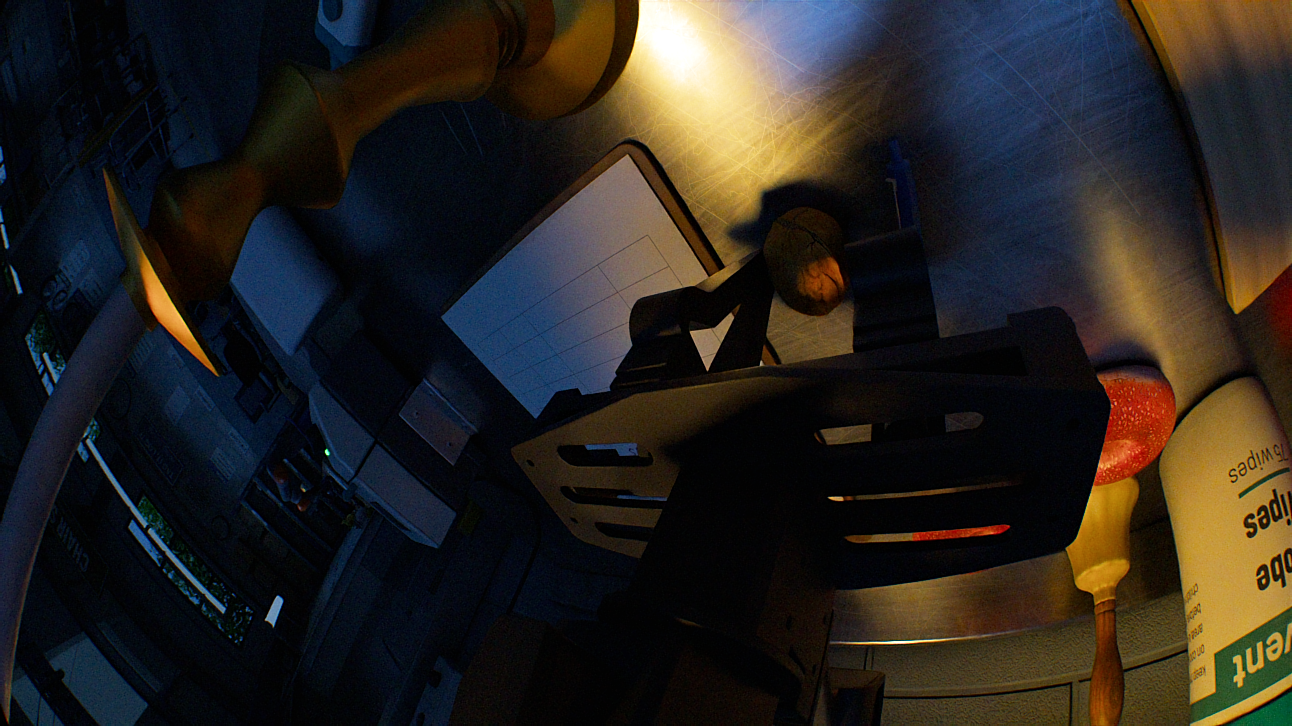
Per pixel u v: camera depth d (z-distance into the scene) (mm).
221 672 2483
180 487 2745
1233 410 99
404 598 2717
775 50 130
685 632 58
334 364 348
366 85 76
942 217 147
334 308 349
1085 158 105
